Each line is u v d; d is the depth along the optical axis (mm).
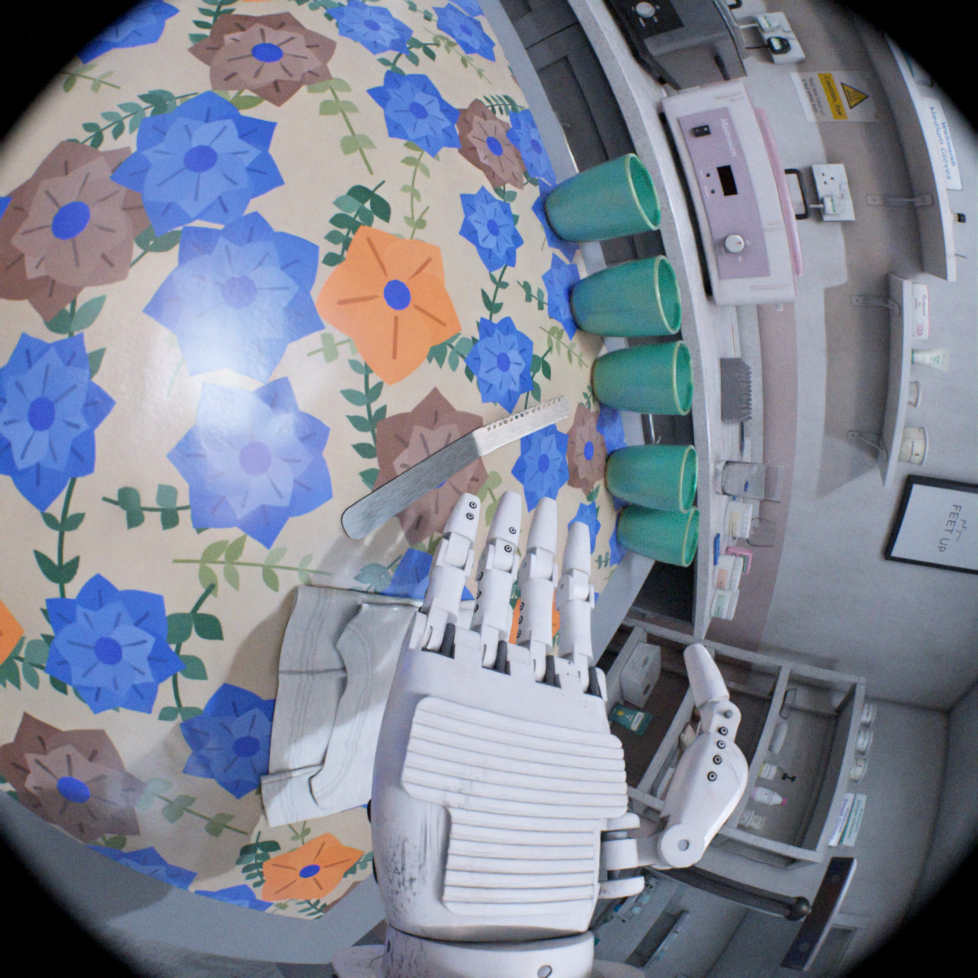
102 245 93
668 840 74
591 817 80
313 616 200
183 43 65
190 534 152
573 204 288
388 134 188
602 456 442
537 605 148
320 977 518
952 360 474
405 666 106
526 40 348
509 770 84
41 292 75
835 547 1006
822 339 747
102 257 95
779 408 944
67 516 103
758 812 992
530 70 274
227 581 168
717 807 79
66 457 101
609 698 1545
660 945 1681
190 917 107
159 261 118
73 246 81
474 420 286
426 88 196
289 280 171
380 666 234
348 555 222
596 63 334
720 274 514
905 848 428
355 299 202
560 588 169
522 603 152
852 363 715
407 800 71
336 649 215
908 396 563
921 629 814
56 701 89
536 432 343
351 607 219
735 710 109
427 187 221
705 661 129
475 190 253
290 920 174
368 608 215
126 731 118
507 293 295
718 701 115
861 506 876
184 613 150
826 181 481
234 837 156
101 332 105
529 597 151
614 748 100
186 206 118
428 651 111
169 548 144
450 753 81
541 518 181
